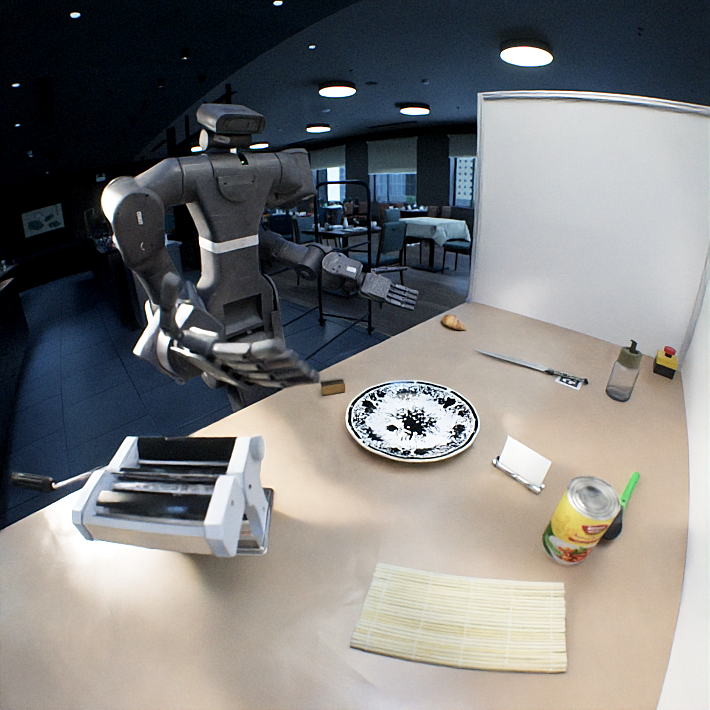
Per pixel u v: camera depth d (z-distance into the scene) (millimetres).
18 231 5959
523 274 1137
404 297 1056
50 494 1287
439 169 7394
